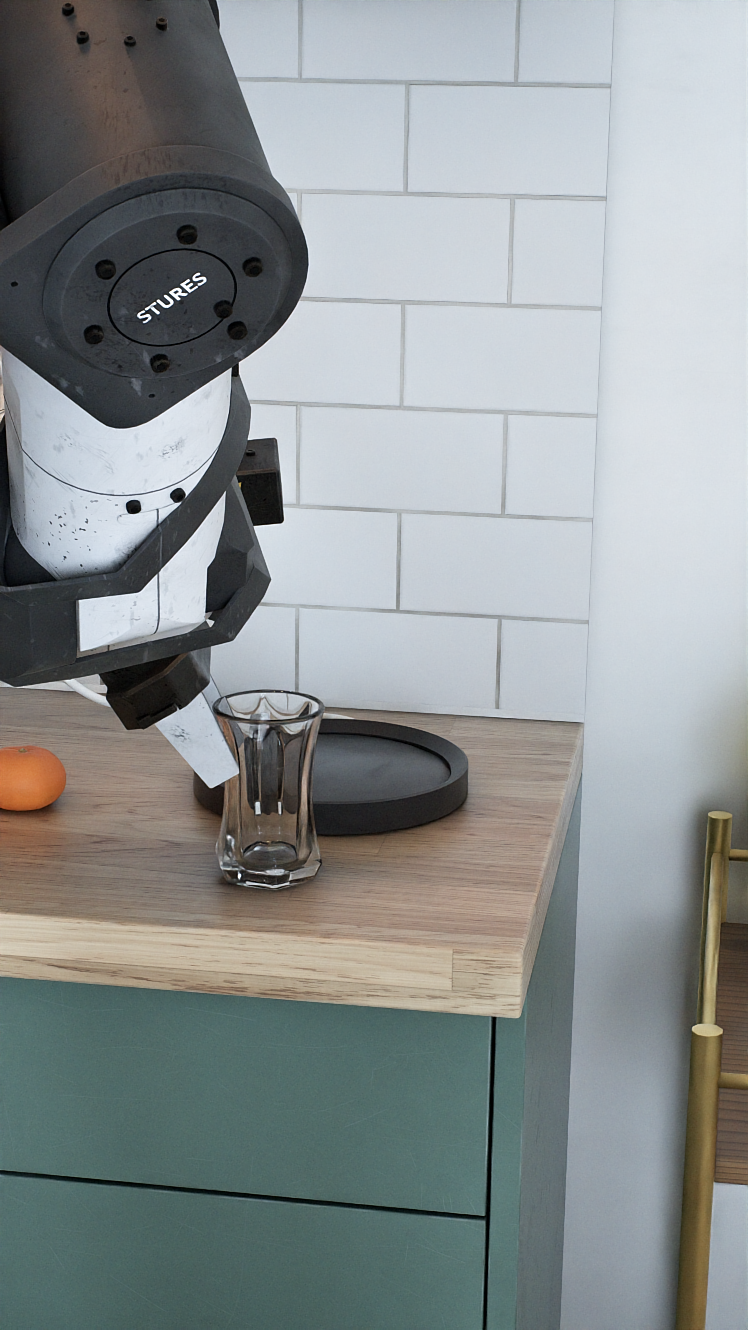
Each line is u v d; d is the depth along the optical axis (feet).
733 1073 4.233
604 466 5.354
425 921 4.255
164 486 2.950
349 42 5.160
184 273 2.449
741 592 5.380
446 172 5.201
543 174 5.167
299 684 5.586
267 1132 4.443
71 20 2.522
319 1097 4.405
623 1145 5.807
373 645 5.529
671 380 5.275
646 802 5.556
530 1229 4.699
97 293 2.438
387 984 4.175
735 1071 4.641
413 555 5.453
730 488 5.319
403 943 4.154
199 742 4.302
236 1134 4.456
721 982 5.073
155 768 5.102
